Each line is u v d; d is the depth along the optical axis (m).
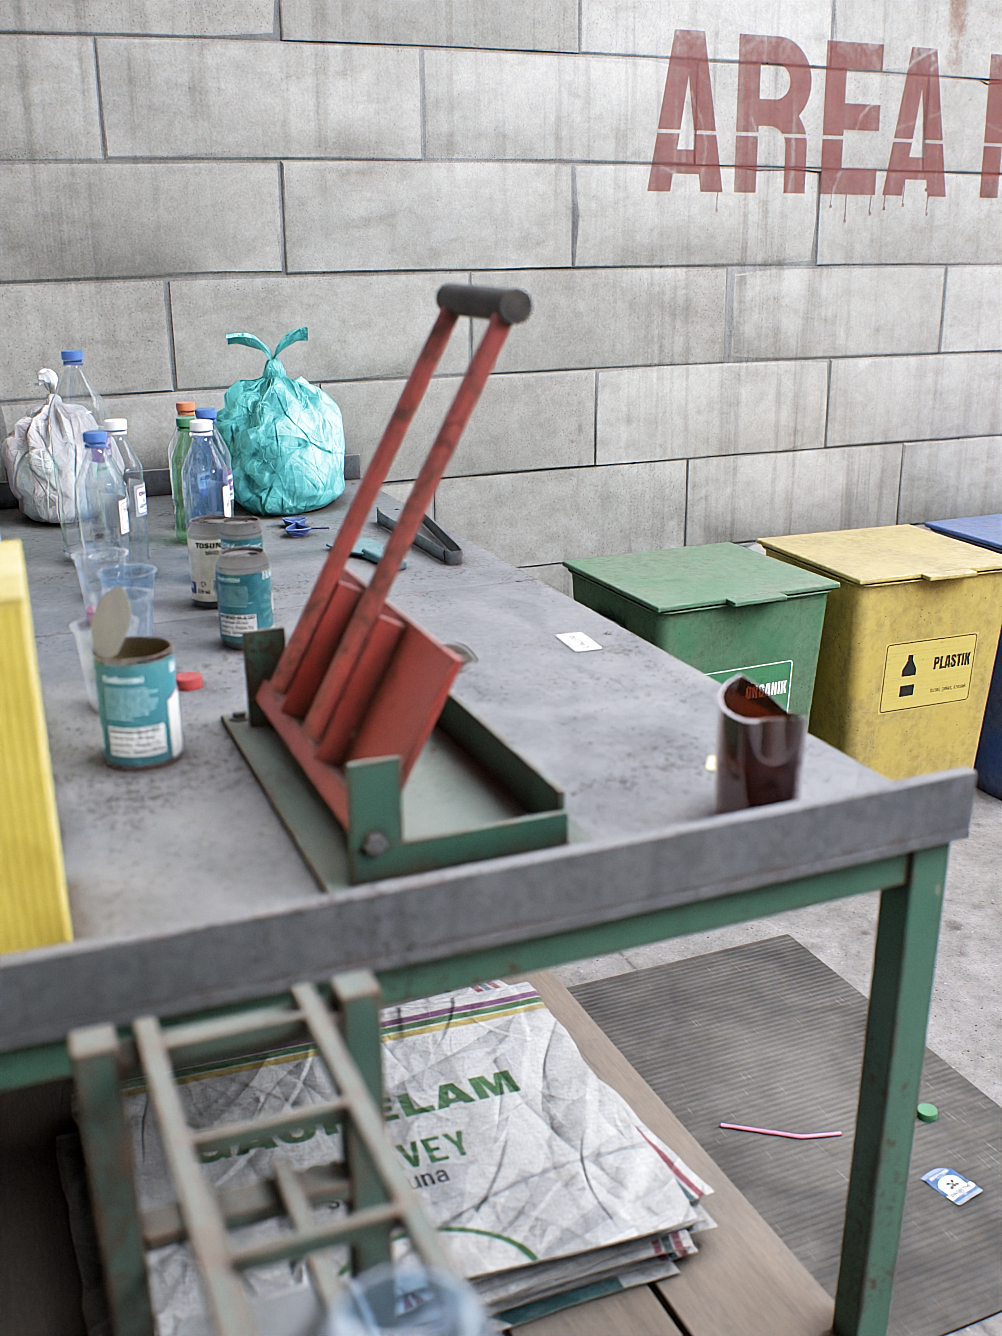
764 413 3.017
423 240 2.592
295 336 2.303
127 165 2.341
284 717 1.204
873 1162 1.198
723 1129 1.933
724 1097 2.006
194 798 1.157
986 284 3.154
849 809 1.031
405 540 1.045
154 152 2.352
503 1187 1.403
